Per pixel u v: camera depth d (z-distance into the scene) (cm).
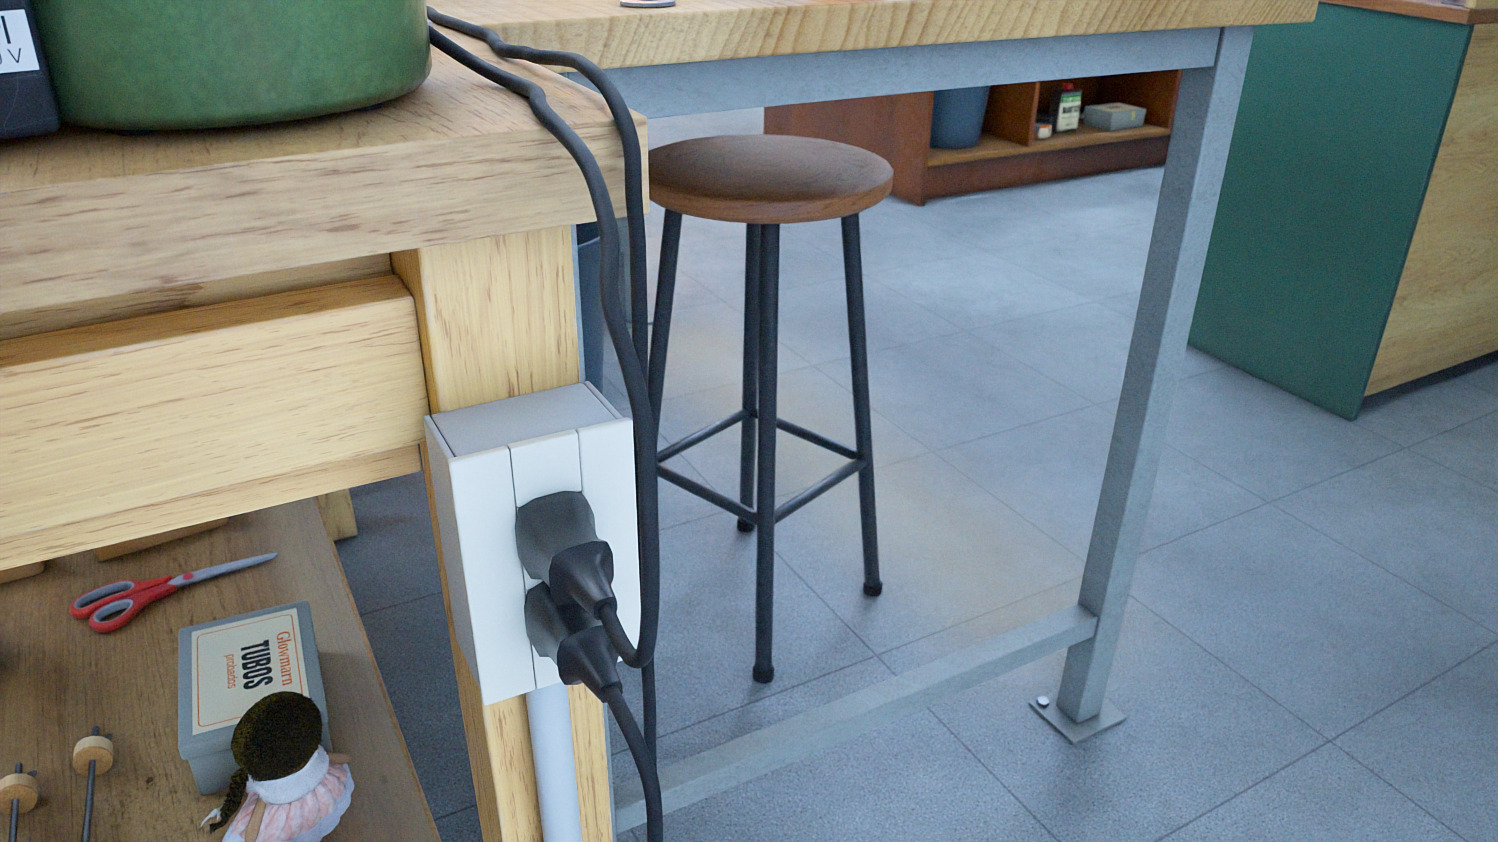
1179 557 160.3
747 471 158.3
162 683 101.0
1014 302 251.3
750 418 152.7
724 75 69.5
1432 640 143.2
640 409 32.2
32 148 33.1
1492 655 140.4
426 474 48.3
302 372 40.1
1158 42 87.2
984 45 78.7
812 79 72.8
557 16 60.4
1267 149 203.5
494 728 50.0
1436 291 195.9
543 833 52.9
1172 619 147.1
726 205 109.2
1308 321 204.0
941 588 152.9
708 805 117.2
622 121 36.3
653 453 32.3
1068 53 83.0
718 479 178.5
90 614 109.1
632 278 38.1
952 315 243.5
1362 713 130.6
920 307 247.4
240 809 87.8
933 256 279.1
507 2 66.0
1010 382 213.0
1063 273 269.6
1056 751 125.0
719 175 115.8
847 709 107.0
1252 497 175.8
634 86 66.8
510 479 39.4
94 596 111.5
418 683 133.5
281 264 33.5
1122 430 111.3
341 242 34.1
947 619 146.7
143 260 31.4
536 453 39.4
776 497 173.8
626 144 36.2
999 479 179.8
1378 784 120.2
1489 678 136.3
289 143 33.6
